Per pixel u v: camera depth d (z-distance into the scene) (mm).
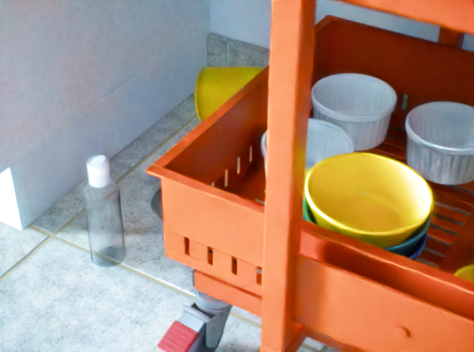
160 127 1139
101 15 969
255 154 868
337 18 936
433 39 1027
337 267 662
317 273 644
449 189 846
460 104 885
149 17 1054
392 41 909
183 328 772
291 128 567
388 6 497
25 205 957
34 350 823
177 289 893
